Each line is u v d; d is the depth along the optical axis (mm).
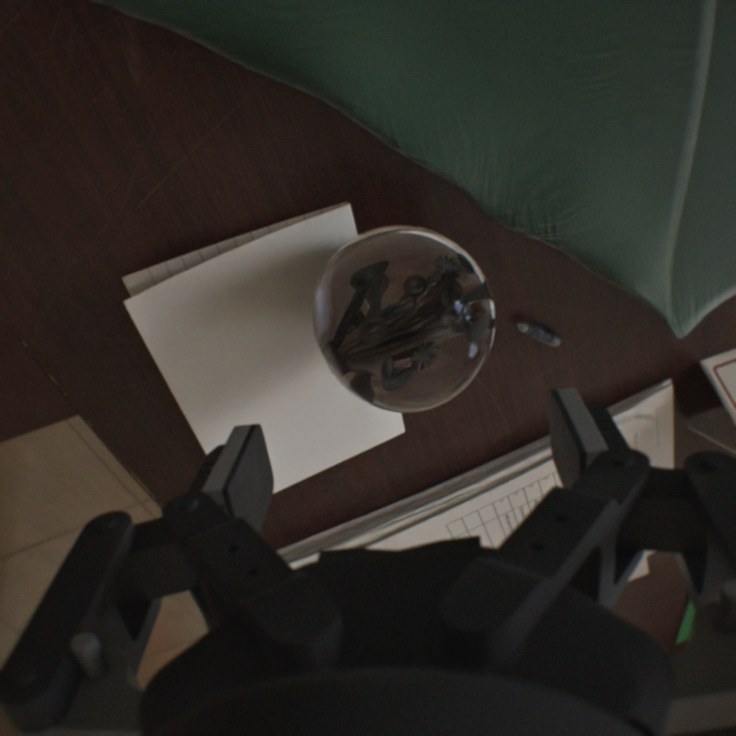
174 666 100
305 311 311
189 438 352
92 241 272
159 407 335
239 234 287
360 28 233
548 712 58
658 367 407
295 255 291
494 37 252
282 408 339
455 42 250
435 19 243
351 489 408
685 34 266
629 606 631
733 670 86
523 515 440
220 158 263
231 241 287
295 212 287
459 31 248
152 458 355
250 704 61
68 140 242
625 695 80
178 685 96
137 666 130
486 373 373
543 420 410
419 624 102
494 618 89
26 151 240
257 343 311
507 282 337
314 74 233
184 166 262
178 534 135
